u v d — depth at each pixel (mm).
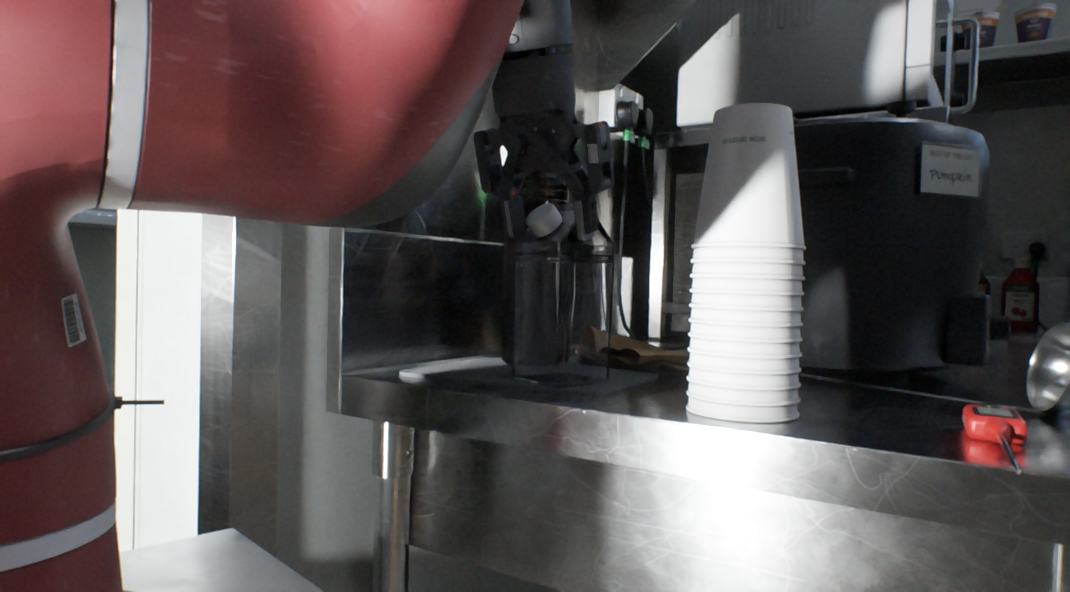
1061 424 576
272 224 695
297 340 727
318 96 333
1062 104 2032
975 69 1374
